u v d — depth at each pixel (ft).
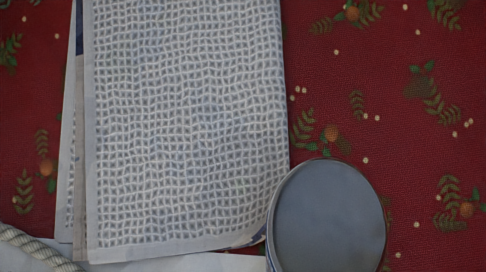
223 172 1.644
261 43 1.694
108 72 1.711
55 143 1.717
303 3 1.766
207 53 1.709
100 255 1.615
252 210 1.606
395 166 1.666
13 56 1.773
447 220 1.633
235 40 1.713
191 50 1.713
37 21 1.790
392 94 1.704
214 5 1.735
